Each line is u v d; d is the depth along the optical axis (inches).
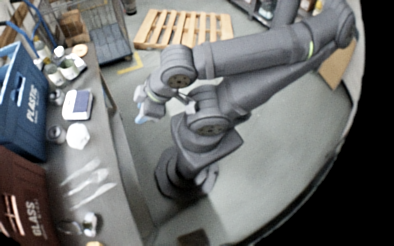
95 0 142.16
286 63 10.69
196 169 19.51
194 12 98.10
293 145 39.43
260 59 10.64
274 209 25.16
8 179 11.62
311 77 55.66
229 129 21.53
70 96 26.39
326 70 49.54
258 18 85.27
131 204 33.12
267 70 12.36
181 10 109.86
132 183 37.31
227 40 11.85
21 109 19.78
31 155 18.18
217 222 29.91
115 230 13.14
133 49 88.74
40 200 14.29
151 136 54.74
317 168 26.55
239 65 11.25
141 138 54.71
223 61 11.30
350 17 5.77
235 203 32.96
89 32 94.14
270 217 23.17
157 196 39.94
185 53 12.73
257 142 45.16
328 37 8.13
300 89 53.73
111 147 21.51
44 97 27.82
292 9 10.61
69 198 16.42
